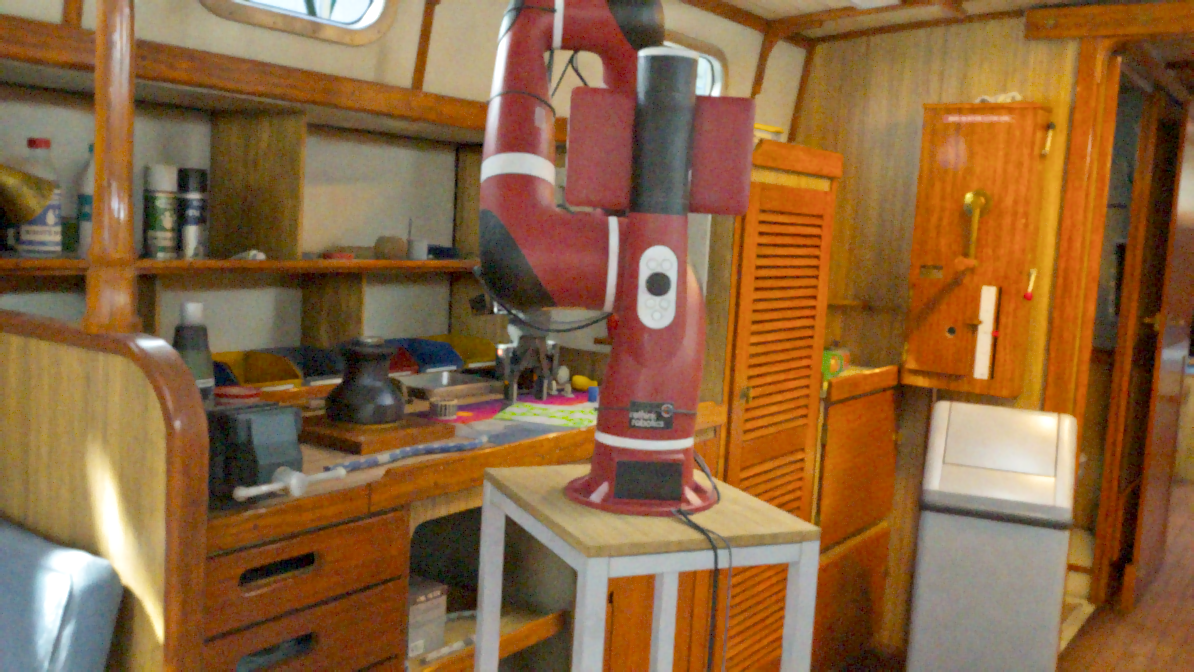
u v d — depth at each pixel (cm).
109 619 114.2
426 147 274.4
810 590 144.7
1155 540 430.8
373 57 209.3
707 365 246.1
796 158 259.4
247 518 138.5
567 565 209.7
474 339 280.9
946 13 323.4
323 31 197.6
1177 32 291.6
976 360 316.7
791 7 312.8
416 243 244.7
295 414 141.7
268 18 187.6
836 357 335.9
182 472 111.1
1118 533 398.3
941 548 276.8
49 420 124.9
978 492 273.2
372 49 208.6
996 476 274.7
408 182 270.5
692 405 151.2
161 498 113.8
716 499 156.4
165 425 111.0
